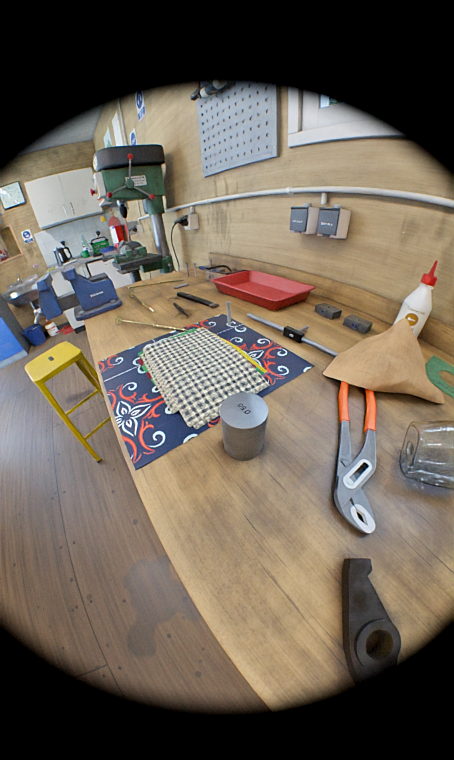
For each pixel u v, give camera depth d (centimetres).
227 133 49.7
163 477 23.1
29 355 230.8
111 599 69.0
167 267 120.9
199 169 72.0
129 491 106.2
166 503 21.0
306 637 11.7
